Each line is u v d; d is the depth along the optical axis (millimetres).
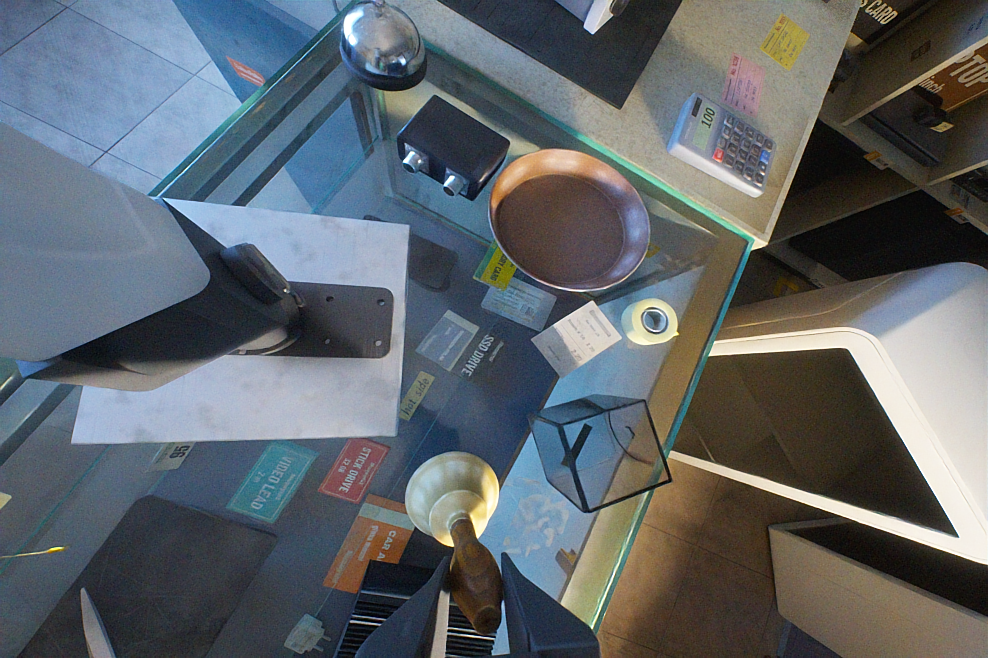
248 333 157
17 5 1117
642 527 1317
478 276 503
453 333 481
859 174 1311
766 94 468
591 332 347
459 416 660
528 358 710
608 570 321
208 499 549
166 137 1155
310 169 771
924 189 1077
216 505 550
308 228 286
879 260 1472
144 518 373
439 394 658
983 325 607
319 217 289
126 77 1157
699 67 447
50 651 340
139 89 1160
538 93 382
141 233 109
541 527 457
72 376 120
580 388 597
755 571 1399
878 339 543
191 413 247
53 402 256
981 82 1013
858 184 1288
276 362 264
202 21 469
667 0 448
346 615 566
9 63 1085
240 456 568
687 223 418
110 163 1105
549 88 386
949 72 1019
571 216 358
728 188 424
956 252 1299
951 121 1023
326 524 580
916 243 1331
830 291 821
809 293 889
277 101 321
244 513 532
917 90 1084
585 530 378
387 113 497
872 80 997
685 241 481
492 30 376
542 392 705
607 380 528
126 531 368
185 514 382
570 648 101
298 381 266
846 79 995
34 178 87
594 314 349
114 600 357
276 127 318
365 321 275
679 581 1316
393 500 610
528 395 698
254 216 278
